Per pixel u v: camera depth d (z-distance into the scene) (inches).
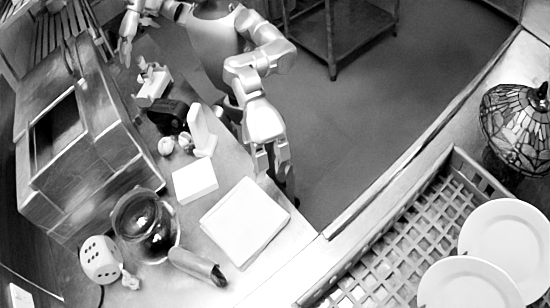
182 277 27.48
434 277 19.58
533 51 36.96
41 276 25.44
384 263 25.14
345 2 100.58
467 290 17.91
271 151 47.96
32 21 72.69
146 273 28.10
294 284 25.81
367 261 25.25
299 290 25.45
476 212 20.51
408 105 80.29
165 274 27.84
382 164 71.79
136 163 28.41
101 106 26.47
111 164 26.49
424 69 86.97
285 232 28.62
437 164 25.45
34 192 22.10
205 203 31.60
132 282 26.69
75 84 27.68
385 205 28.44
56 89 29.46
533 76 34.21
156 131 38.52
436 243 24.88
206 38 36.15
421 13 103.39
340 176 71.88
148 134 38.49
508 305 15.11
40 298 22.93
